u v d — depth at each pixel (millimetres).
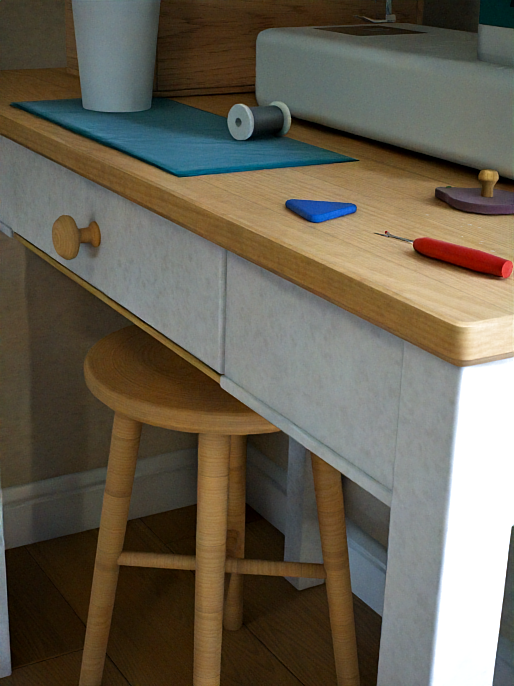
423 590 583
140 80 1008
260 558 1757
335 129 975
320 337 647
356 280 574
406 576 595
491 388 546
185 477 1885
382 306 557
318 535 1659
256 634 1570
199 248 754
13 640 1539
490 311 530
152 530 1828
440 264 600
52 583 1676
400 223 679
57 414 1748
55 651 1519
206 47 1116
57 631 1561
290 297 668
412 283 567
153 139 894
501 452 563
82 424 1775
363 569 1641
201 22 1105
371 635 1575
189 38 1104
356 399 625
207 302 755
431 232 661
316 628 1587
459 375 535
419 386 561
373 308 564
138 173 787
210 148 867
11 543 1759
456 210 714
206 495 1199
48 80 1207
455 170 829
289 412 689
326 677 1484
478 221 689
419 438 567
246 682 1470
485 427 552
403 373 571
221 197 728
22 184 1034
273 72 997
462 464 552
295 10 1153
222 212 691
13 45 1541
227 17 1118
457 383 536
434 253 604
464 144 799
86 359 1266
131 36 986
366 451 624
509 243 644
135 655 1516
